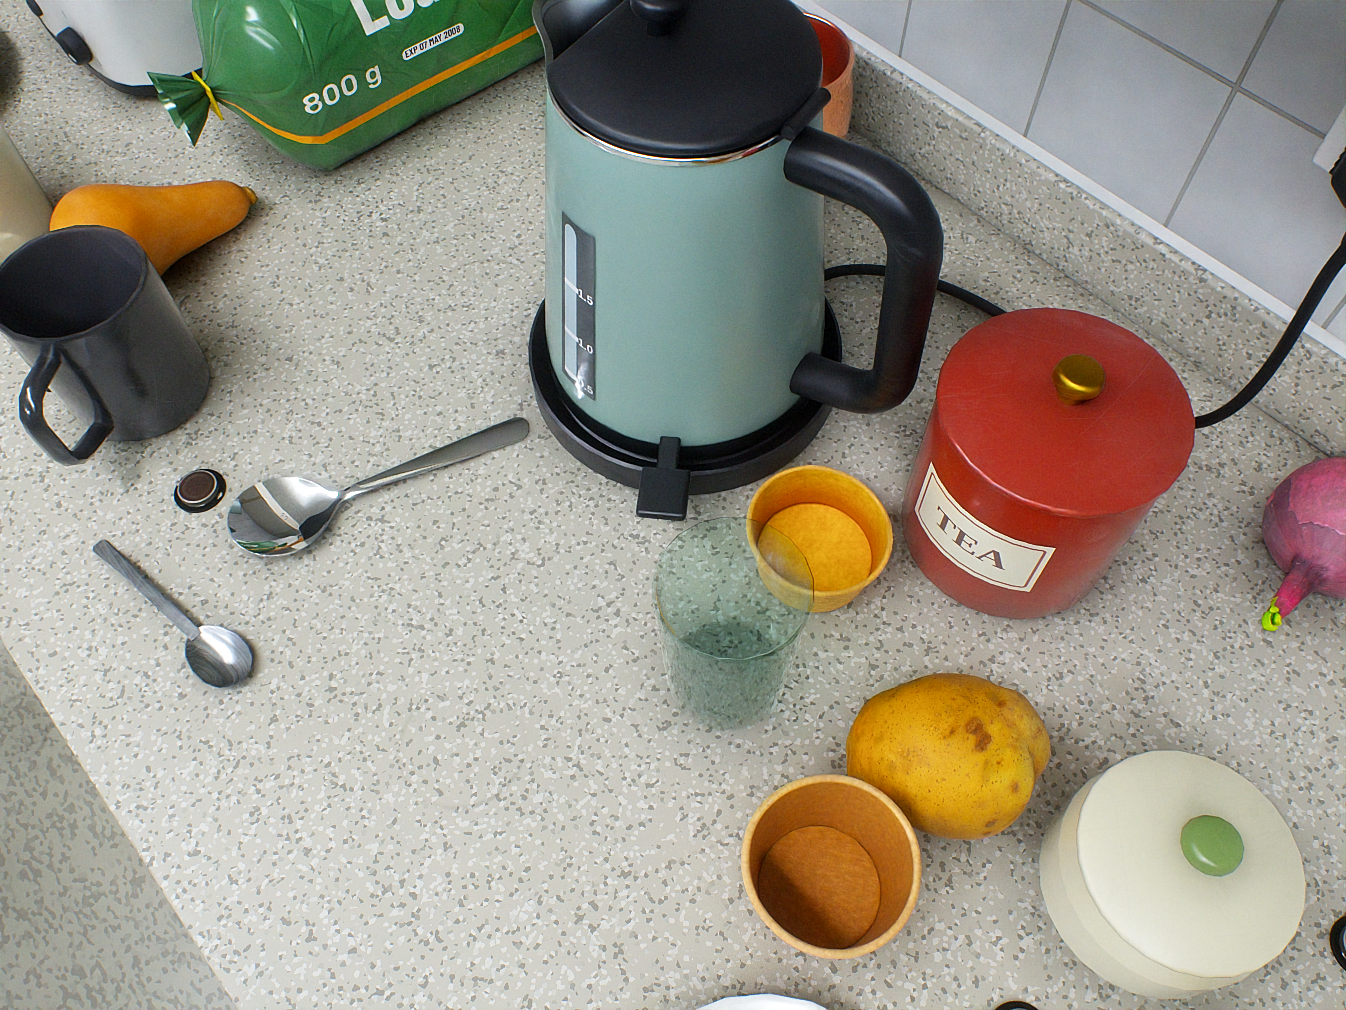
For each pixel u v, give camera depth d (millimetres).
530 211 721
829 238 707
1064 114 628
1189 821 421
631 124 442
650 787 526
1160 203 615
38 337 602
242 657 558
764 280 507
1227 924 416
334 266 698
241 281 692
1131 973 435
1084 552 507
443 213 721
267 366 657
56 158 750
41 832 1417
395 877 505
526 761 533
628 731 540
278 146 711
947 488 516
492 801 523
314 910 498
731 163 449
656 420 571
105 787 527
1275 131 539
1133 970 431
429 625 570
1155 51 562
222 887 503
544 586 581
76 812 1430
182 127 695
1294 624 567
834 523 591
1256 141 549
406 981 482
